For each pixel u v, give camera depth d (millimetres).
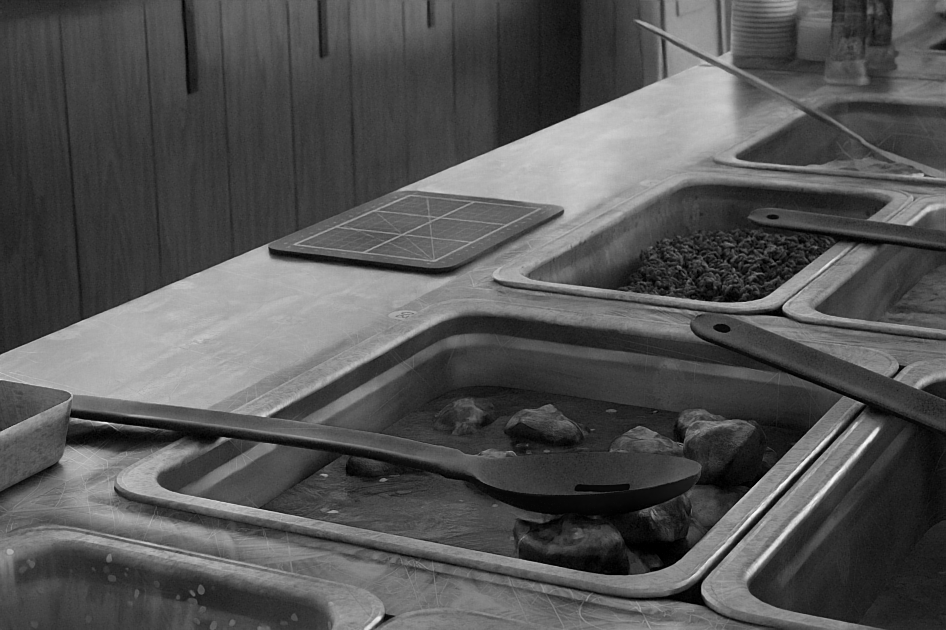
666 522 830
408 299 1089
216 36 3182
